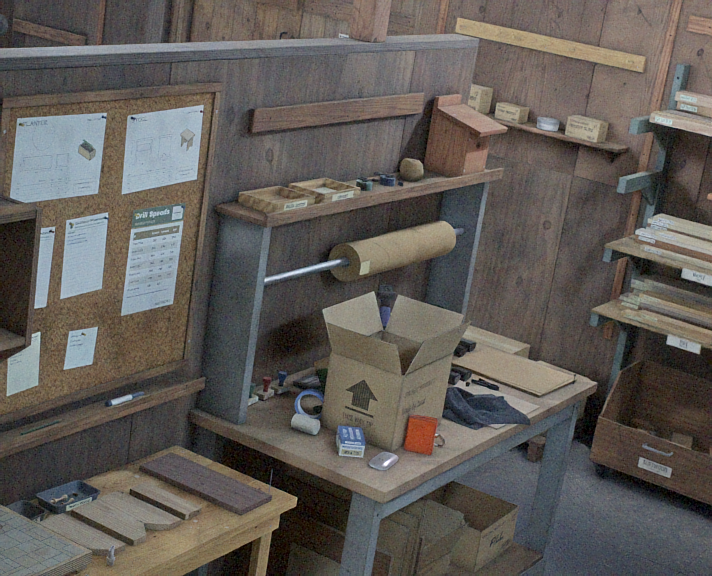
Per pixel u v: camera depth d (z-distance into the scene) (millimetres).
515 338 6990
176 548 3598
